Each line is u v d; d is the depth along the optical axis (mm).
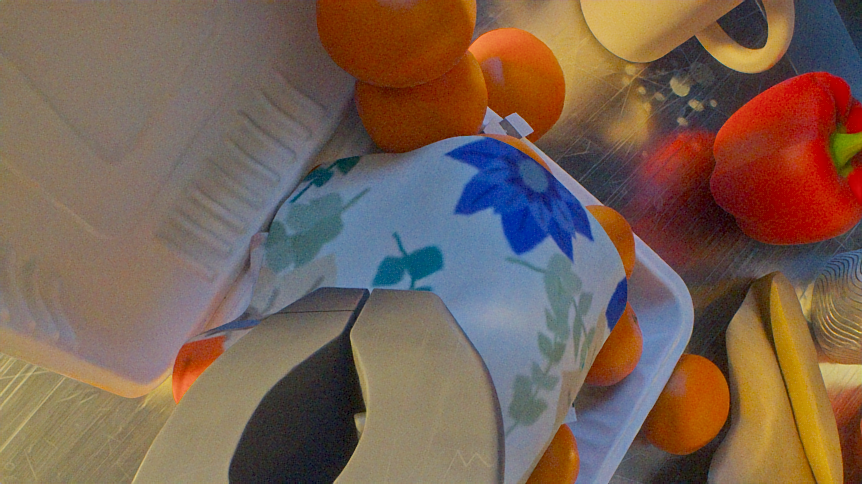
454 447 102
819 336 355
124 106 162
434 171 203
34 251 163
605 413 301
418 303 138
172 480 102
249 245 224
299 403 126
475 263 197
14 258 153
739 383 318
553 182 207
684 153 313
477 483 97
